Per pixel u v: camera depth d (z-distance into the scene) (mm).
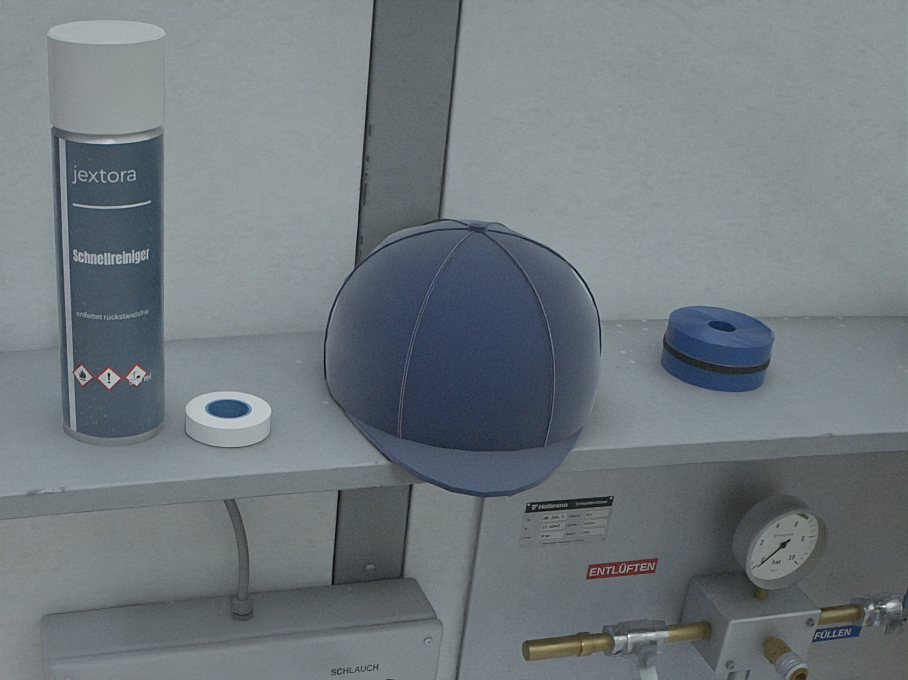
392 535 1119
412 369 816
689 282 1044
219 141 883
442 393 814
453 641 1208
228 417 860
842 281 1080
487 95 910
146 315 782
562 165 956
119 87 692
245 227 926
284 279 958
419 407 823
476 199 957
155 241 762
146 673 1042
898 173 1028
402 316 817
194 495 805
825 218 1038
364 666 1095
